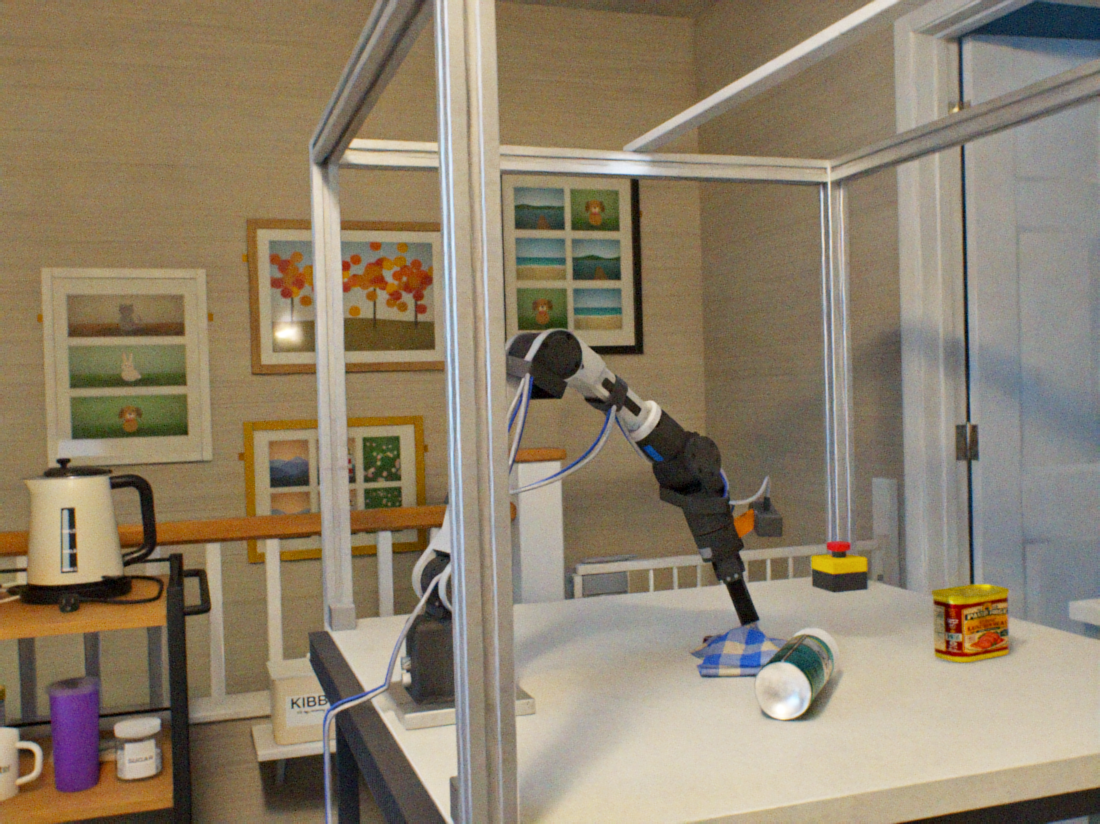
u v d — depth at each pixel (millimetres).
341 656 1525
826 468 2025
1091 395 2733
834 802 951
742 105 3452
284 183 3317
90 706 1794
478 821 850
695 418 3759
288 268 3312
